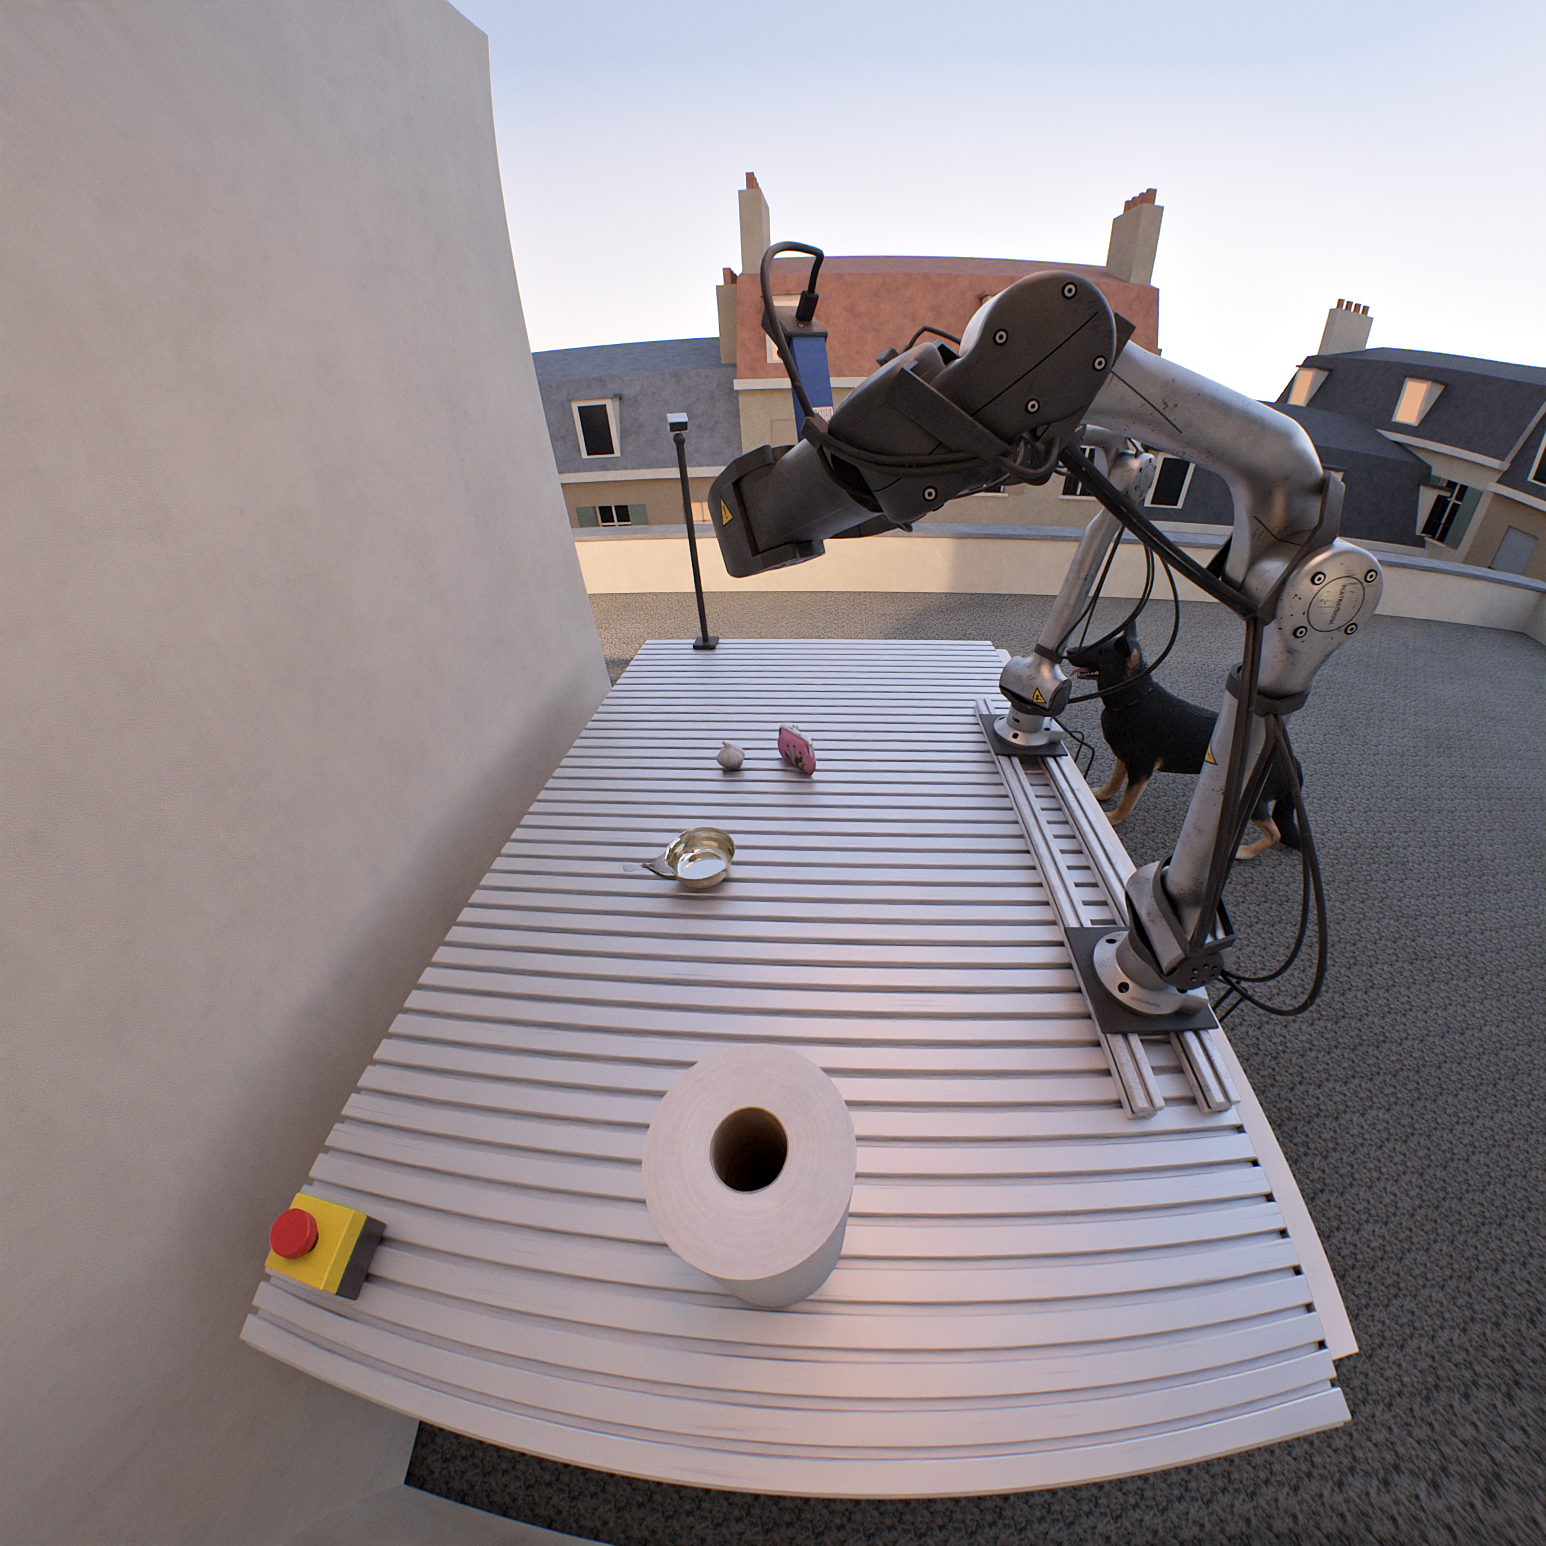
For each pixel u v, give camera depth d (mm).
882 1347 350
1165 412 240
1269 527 284
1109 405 242
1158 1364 322
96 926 382
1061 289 203
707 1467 286
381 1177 430
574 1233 411
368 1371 304
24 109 277
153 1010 435
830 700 1133
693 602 3890
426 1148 456
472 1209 418
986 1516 604
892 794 886
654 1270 391
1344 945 1455
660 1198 261
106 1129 349
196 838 504
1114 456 711
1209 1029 513
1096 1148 458
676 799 877
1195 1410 291
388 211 655
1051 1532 570
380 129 578
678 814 847
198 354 436
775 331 254
